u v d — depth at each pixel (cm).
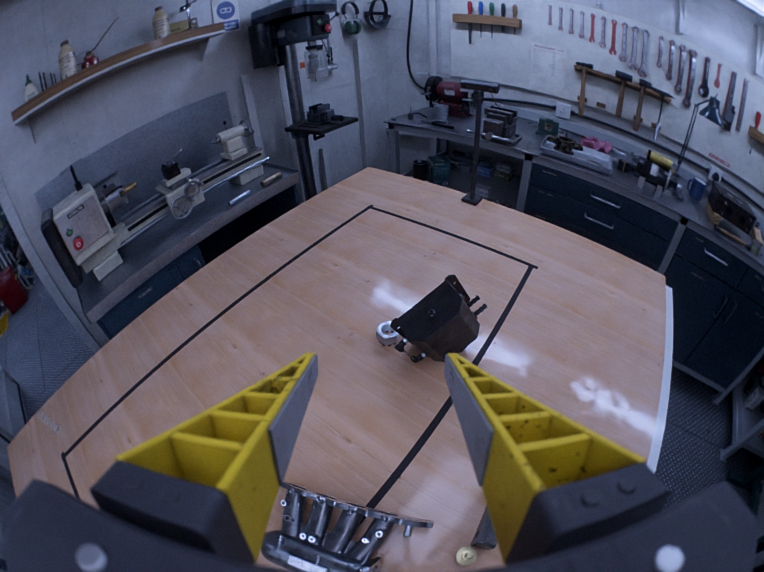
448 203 117.6
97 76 66.9
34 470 43.0
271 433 8.1
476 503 47.6
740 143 81.5
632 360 64.0
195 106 116.2
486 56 158.7
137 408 61.9
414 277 89.5
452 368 13.3
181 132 117.1
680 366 124.3
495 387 11.2
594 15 101.2
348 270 93.0
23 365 155.1
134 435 56.7
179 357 73.1
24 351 166.1
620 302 77.9
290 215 117.6
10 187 60.3
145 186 114.2
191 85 111.4
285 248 102.7
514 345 71.3
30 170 66.2
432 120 156.5
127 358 72.7
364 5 159.1
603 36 105.8
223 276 94.8
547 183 129.7
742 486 69.1
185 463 7.0
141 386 66.4
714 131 91.9
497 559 39.5
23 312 204.0
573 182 121.1
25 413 124.7
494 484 7.5
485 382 11.5
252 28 108.3
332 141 199.7
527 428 8.4
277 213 151.3
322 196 126.6
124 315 88.1
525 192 139.6
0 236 269.5
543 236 101.1
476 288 85.2
